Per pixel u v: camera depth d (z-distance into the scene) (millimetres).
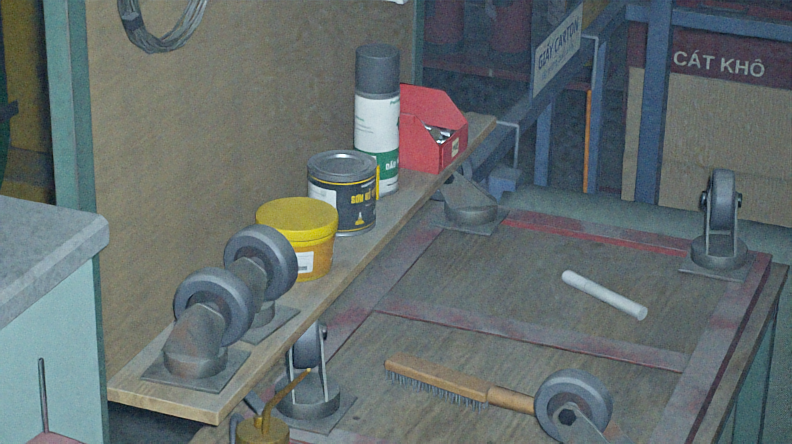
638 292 2174
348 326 2027
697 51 4674
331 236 1849
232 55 1790
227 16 1764
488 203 2268
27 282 1348
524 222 2291
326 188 1929
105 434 1664
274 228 1727
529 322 2099
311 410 1823
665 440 1820
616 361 2019
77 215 1446
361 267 1906
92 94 1540
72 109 1507
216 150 1794
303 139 2002
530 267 2230
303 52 1959
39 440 1362
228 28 1771
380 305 2075
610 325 2096
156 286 1720
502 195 2454
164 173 1695
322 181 1928
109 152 1587
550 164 2952
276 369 1988
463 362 2010
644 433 1880
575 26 2940
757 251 2223
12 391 1381
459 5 5099
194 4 1624
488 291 2169
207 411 1619
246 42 1816
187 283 1637
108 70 1559
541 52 2771
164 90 1665
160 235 1709
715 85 3295
